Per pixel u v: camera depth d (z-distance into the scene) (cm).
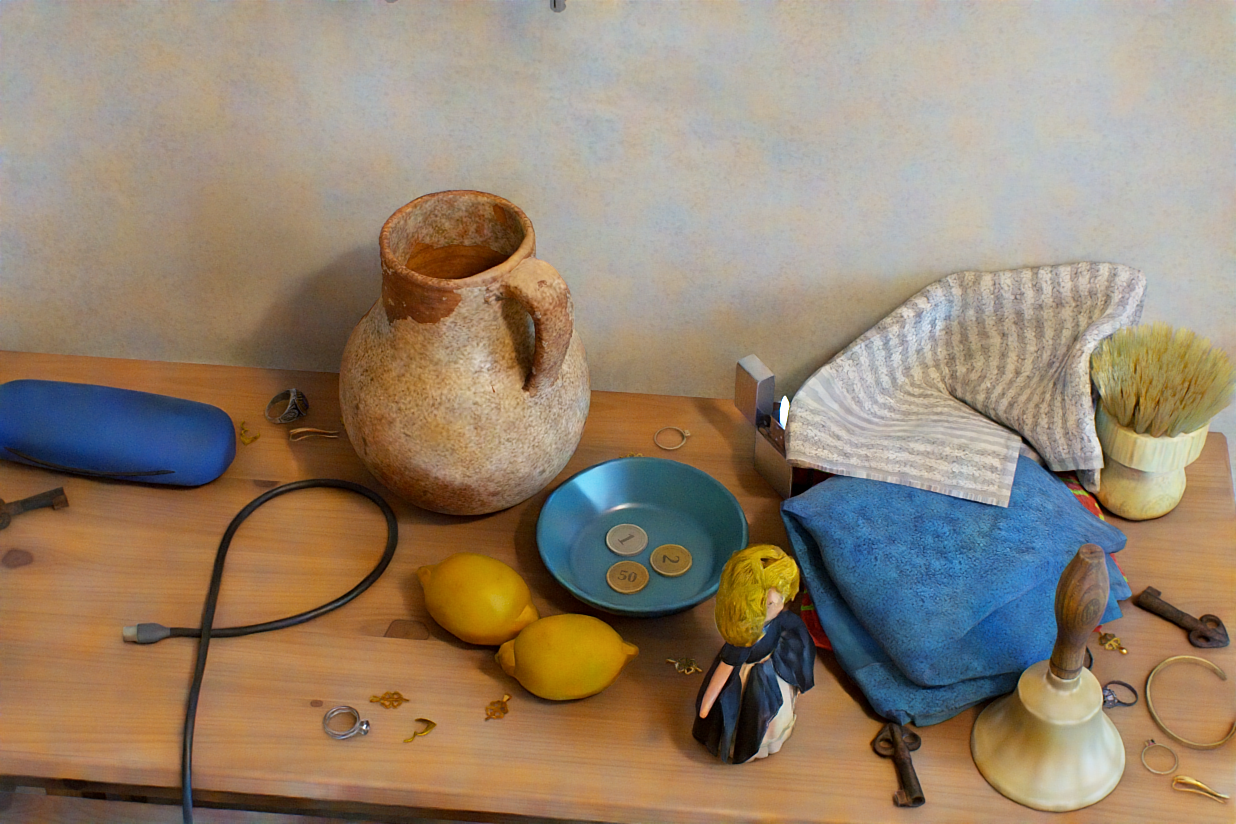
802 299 140.0
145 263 142.9
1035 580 125.8
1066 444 131.6
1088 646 129.6
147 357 148.7
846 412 134.7
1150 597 130.9
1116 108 127.9
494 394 127.2
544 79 130.1
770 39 126.8
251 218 139.5
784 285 139.3
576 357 131.3
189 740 123.2
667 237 137.5
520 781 122.7
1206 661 128.3
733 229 136.6
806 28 126.1
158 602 131.6
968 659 124.2
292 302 144.1
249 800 153.7
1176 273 135.8
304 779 123.0
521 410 127.9
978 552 126.5
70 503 137.2
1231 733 124.7
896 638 123.6
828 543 126.3
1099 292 133.7
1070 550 127.2
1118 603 131.9
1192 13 123.1
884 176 132.8
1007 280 134.6
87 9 129.7
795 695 123.3
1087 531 129.0
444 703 126.4
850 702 126.6
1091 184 131.8
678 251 138.2
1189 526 136.2
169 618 130.7
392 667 128.2
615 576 132.2
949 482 129.4
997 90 127.8
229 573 133.2
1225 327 138.4
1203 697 127.0
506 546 134.8
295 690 127.0
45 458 136.9
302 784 123.0
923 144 130.9
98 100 134.2
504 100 131.4
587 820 151.9
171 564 133.7
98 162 137.5
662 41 127.5
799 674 121.9
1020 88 127.5
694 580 132.3
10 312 147.0
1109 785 122.0
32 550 134.4
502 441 128.0
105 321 146.8
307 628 130.3
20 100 134.7
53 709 126.0
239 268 142.5
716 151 132.6
